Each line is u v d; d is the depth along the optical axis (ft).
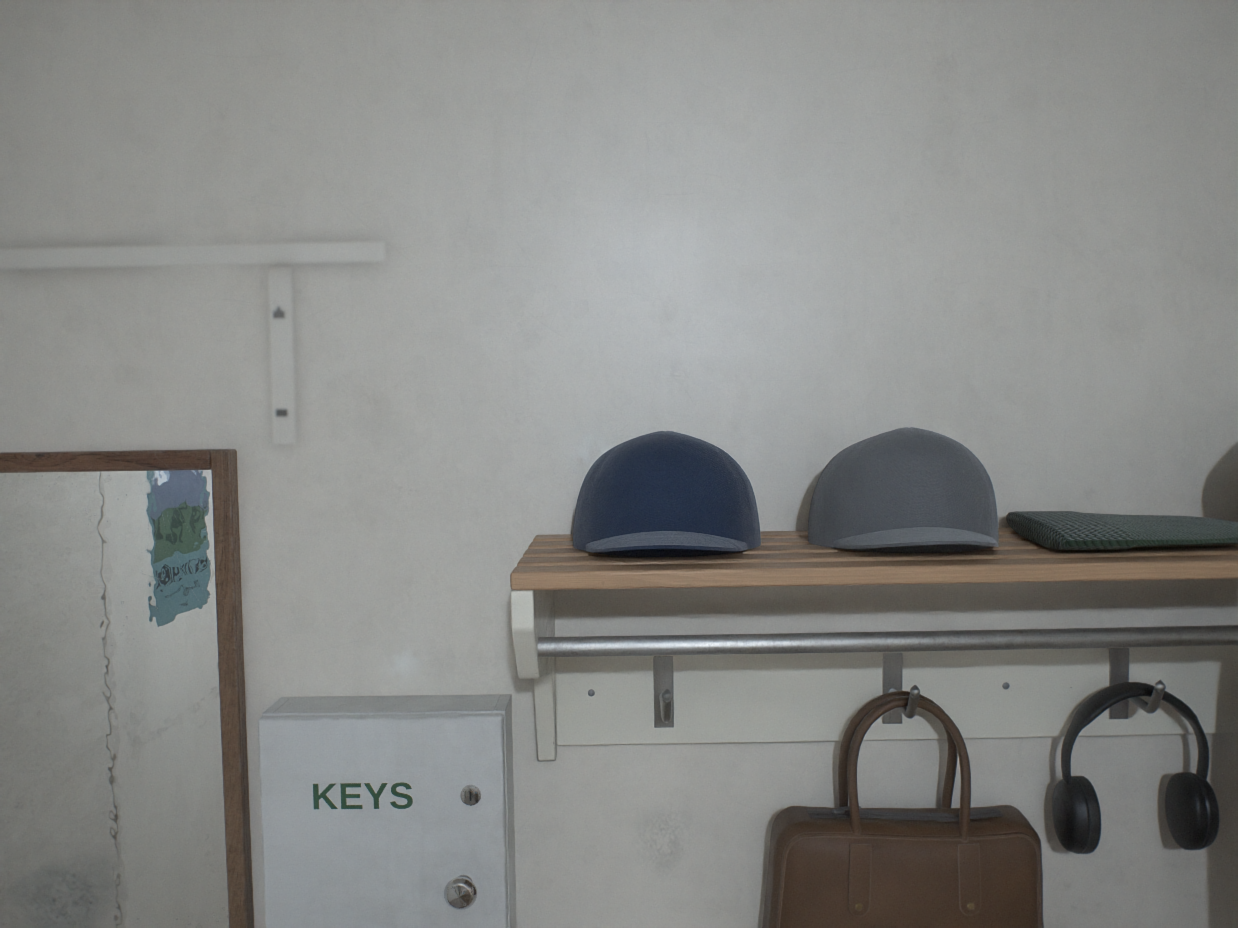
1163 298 4.101
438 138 4.071
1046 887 4.215
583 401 4.120
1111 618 4.162
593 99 4.064
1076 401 4.121
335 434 4.126
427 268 4.095
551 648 3.326
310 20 4.049
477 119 4.068
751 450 4.130
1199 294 4.100
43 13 4.047
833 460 3.704
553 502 4.139
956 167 4.077
